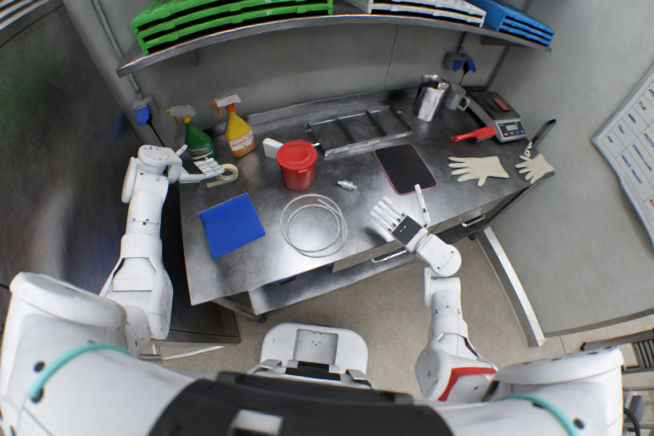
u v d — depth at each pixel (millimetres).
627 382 989
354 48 860
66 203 346
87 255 385
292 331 1102
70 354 69
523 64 927
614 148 604
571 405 64
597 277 821
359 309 1517
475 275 1626
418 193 678
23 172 230
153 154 486
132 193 421
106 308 142
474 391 242
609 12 334
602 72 525
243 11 417
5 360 65
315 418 77
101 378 68
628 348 1165
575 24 526
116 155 582
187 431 58
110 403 58
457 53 972
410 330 1452
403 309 1518
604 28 402
